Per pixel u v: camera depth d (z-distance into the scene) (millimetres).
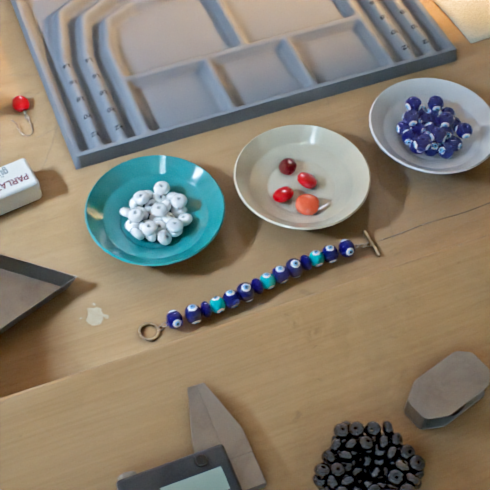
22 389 636
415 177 742
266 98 782
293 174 737
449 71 807
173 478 420
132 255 686
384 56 801
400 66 796
